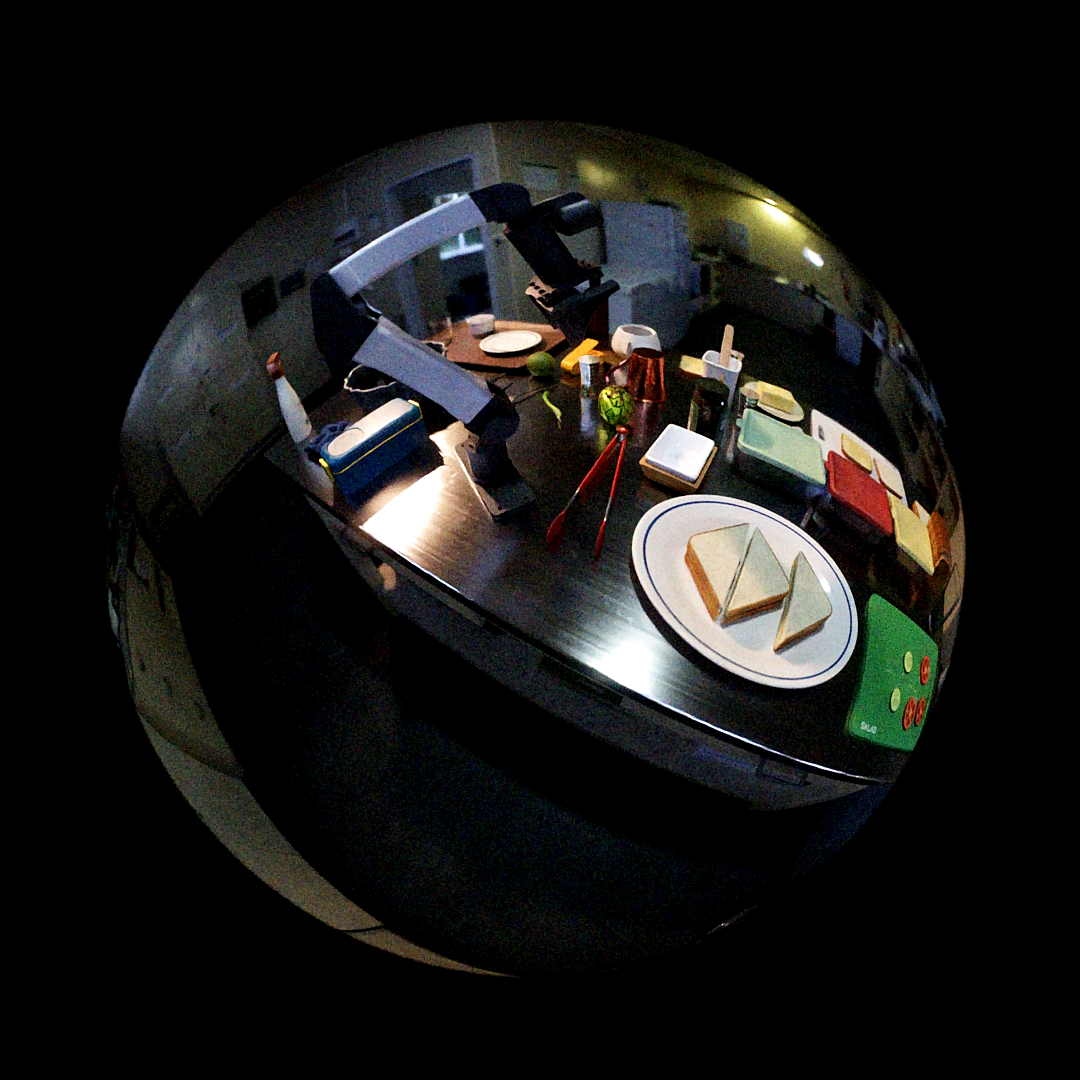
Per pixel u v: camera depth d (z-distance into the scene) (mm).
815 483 478
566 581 489
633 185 2078
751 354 2949
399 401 671
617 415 646
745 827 816
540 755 1136
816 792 508
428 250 2813
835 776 261
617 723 964
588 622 451
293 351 2712
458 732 1204
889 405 2133
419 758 1142
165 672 795
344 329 327
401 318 2611
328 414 866
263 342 2316
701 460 540
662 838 876
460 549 536
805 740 306
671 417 694
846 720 299
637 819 944
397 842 914
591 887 780
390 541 558
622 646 427
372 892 719
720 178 1861
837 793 399
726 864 722
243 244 1011
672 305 2328
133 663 449
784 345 3294
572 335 451
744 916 362
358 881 748
